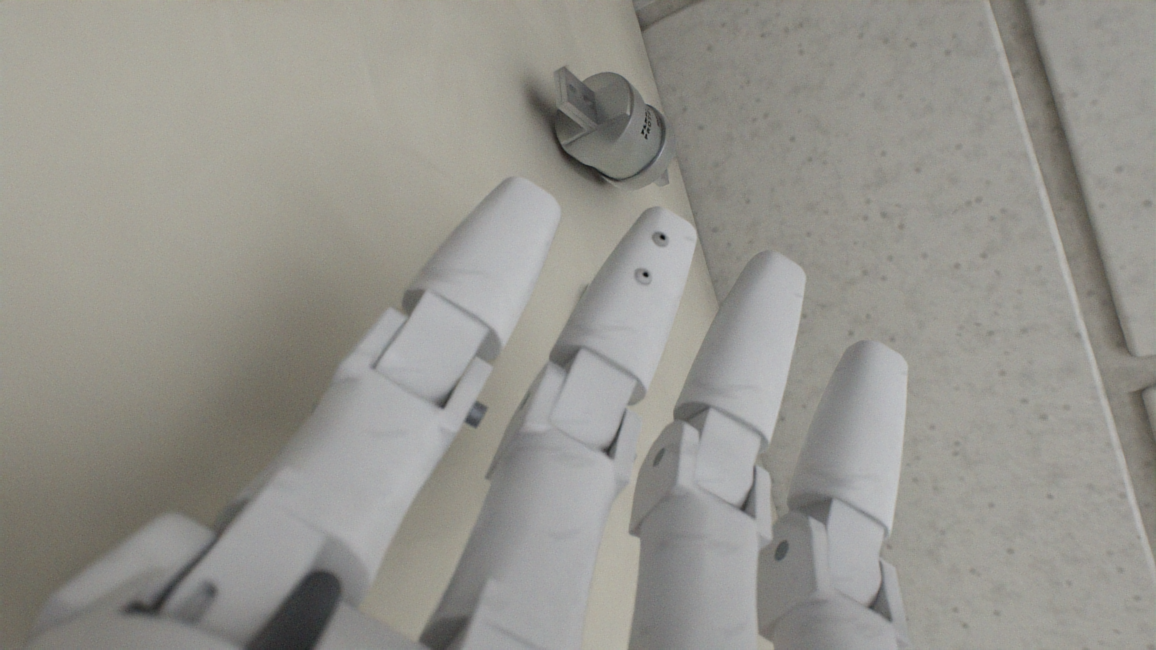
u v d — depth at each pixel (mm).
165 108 115
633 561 202
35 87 99
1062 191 252
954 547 281
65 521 89
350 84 153
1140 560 250
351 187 145
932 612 288
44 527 87
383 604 127
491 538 66
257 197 126
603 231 238
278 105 135
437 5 188
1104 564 255
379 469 63
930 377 278
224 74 126
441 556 141
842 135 284
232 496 108
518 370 178
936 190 269
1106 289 249
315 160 139
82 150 102
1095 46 240
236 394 113
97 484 93
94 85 106
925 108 268
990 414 269
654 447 98
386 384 71
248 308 119
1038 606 268
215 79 124
